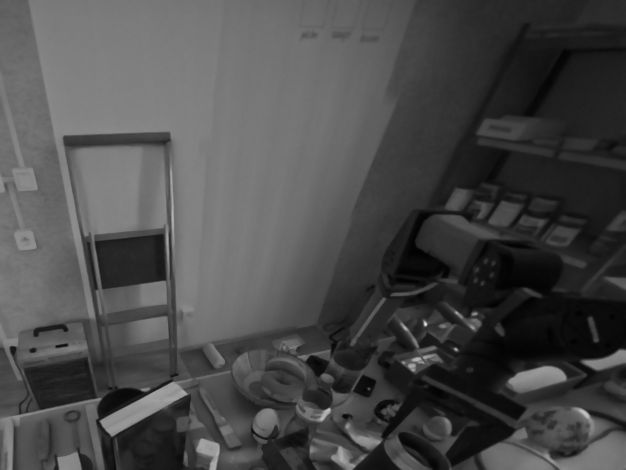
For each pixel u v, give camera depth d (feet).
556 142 4.917
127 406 1.744
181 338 7.237
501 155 6.287
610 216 5.288
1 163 4.304
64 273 5.516
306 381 2.704
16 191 4.556
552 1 4.930
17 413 6.086
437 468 1.409
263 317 7.540
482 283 1.342
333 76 4.747
